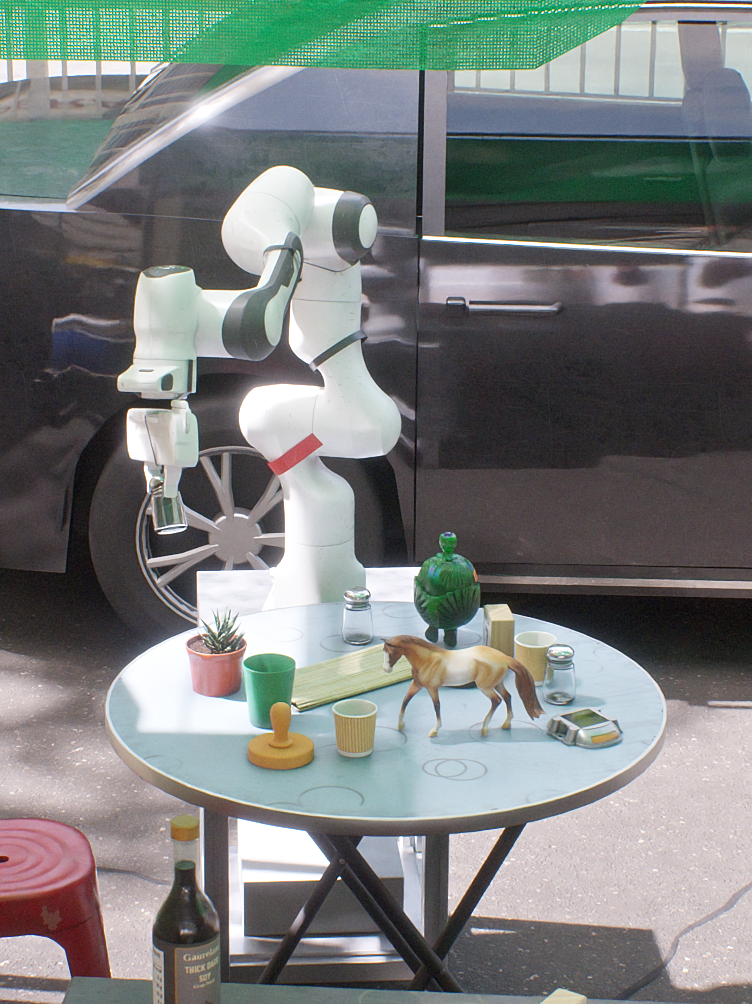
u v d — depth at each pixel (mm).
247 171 5681
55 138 6296
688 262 5643
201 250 5693
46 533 5930
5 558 5986
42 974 4714
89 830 5247
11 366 5799
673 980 4713
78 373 5776
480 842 5209
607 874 5088
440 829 3606
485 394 5714
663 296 5655
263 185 4132
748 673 6016
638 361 5686
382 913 4314
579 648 4168
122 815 5310
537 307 5625
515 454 5754
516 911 4945
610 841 5219
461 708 3946
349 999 3147
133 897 4987
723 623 6298
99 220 5707
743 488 5769
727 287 5649
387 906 3828
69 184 5888
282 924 4528
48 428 5826
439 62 4187
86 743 5630
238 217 4086
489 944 4829
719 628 6268
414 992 3164
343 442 4346
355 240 4221
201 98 5758
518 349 5687
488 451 5753
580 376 5697
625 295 5657
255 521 5855
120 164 5709
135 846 5181
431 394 5718
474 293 5665
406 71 5678
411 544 5863
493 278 5659
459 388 5712
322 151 5672
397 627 4243
